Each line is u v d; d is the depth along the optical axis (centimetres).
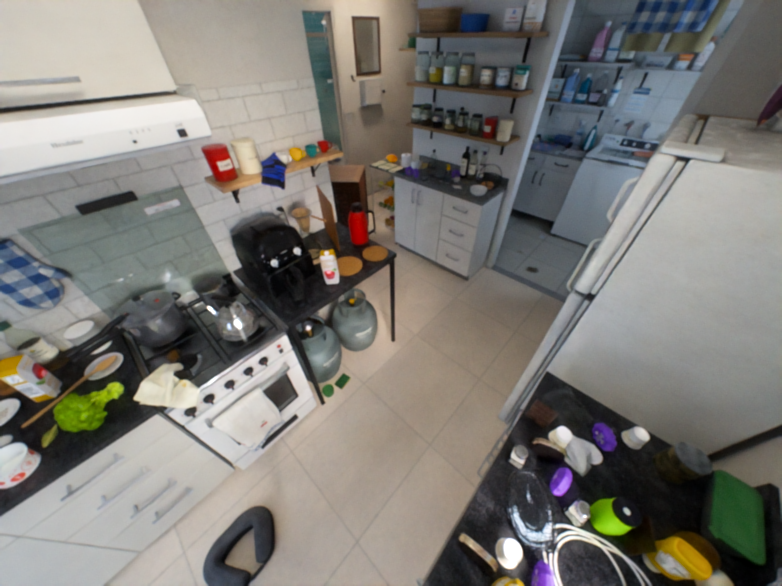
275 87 134.4
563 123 338.5
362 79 343.8
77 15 68.3
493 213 251.4
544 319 249.2
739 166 62.1
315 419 186.5
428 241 288.3
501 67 192.9
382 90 360.1
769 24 127.3
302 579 132.2
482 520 77.9
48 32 66.6
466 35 187.3
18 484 85.5
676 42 204.3
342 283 152.1
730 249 69.0
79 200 104.5
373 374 210.6
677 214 72.3
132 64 78.0
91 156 70.0
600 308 98.0
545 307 260.0
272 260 131.7
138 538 127.3
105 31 72.3
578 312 105.6
